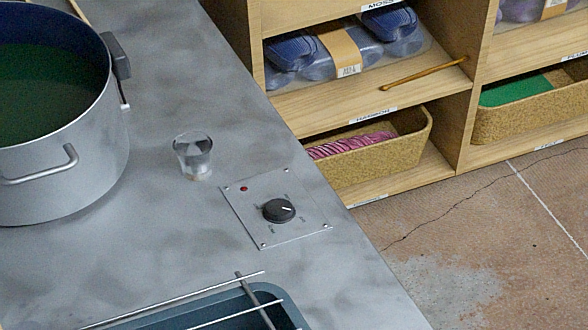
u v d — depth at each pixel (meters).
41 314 1.453
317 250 1.505
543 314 2.432
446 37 2.274
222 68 1.691
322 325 1.441
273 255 1.502
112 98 1.454
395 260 2.514
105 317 1.450
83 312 1.454
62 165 1.367
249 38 1.887
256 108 1.646
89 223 1.533
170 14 1.756
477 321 2.424
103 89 1.403
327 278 1.480
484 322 2.422
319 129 2.197
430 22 2.310
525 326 2.415
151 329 1.334
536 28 2.341
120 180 1.574
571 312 2.434
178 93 1.664
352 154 2.383
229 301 1.347
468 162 2.562
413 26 2.175
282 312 1.344
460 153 2.481
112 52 1.454
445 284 2.477
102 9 1.764
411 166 2.542
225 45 1.718
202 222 1.533
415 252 2.525
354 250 1.505
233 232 1.523
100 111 1.420
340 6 1.917
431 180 2.541
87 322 1.446
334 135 2.599
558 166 2.659
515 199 2.605
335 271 1.487
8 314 1.453
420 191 2.621
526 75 2.691
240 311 1.373
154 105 1.651
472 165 2.557
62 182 1.457
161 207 1.547
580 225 2.563
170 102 1.654
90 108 1.386
